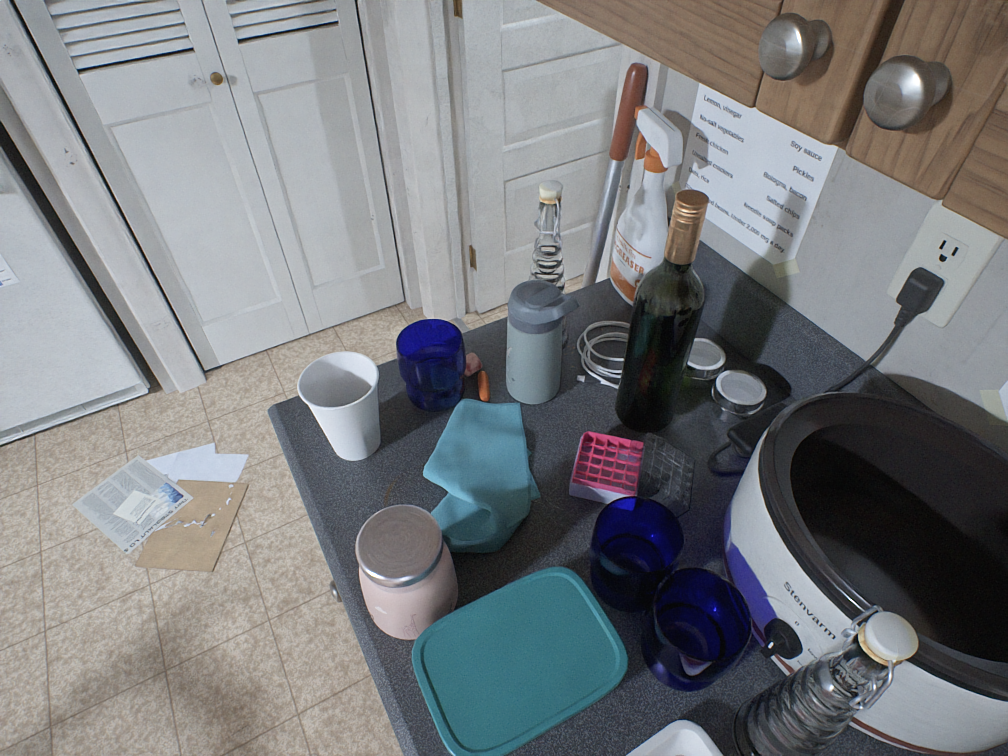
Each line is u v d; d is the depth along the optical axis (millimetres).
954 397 648
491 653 544
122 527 1739
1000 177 258
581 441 740
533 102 1868
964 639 553
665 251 624
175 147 1659
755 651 600
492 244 2141
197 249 1866
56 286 1647
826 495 657
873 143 300
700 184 858
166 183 1706
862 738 547
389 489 731
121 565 1661
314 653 1498
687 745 539
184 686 1449
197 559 1666
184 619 1559
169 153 1662
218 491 1813
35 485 1840
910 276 616
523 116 1881
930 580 591
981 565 577
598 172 2183
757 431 636
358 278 2210
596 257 1029
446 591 580
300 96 1734
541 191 720
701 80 379
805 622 510
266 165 1799
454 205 1993
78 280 1674
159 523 1741
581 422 798
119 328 1948
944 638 554
